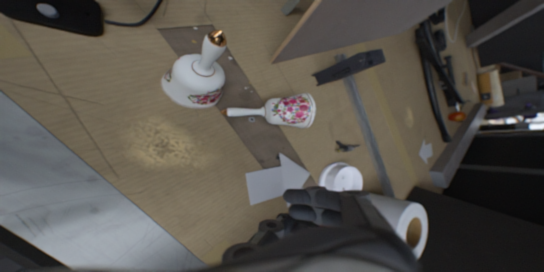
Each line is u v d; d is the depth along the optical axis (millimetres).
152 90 209
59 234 166
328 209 120
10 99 154
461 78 1010
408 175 583
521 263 364
